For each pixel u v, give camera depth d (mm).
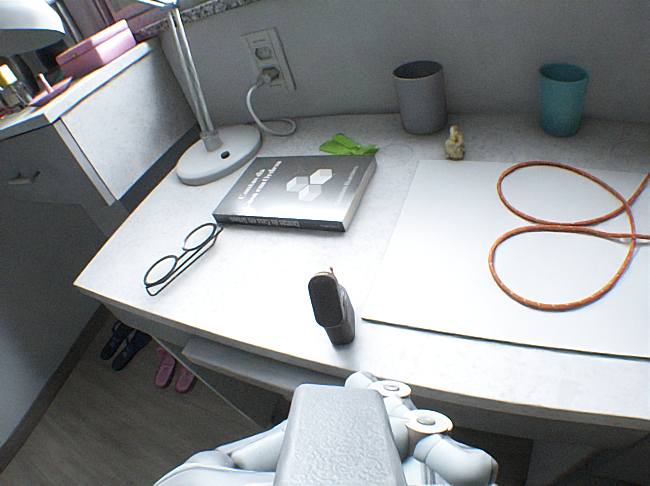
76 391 1320
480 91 541
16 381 1172
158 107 710
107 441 1128
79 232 1429
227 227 513
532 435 326
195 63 694
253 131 668
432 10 476
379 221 442
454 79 543
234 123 783
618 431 262
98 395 1283
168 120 739
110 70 588
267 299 402
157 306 440
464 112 568
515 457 817
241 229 501
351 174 491
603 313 281
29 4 291
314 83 642
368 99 629
